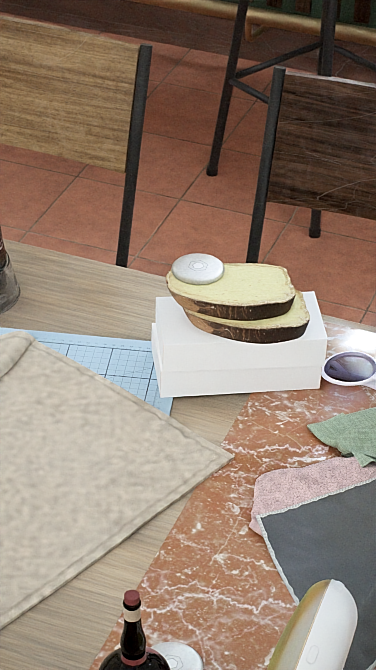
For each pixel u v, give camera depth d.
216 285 1.728
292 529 1.578
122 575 1.539
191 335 1.727
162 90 3.954
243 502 1.625
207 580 1.534
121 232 2.341
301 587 1.528
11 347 1.794
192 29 4.108
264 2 3.996
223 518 1.605
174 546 1.571
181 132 3.784
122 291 1.927
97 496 1.620
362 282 3.290
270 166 2.248
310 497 1.597
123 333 1.857
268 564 1.554
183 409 1.746
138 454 1.674
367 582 1.530
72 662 1.449
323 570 1.544
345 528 1.569
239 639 1.474
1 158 3.669
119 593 1.520
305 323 1.715
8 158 3.670
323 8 3.573
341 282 3.288
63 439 1.691
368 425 1.721
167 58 4.096
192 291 1.718
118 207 3.507
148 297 1.917
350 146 2.208
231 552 1.566
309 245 3.399
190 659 1.444
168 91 3.950
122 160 2.312
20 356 1.795
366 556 1.545
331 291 3.261
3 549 1.559
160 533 1.587
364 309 3.212
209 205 3.521
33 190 3.558
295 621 1.277
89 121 2.319
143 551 1.566
